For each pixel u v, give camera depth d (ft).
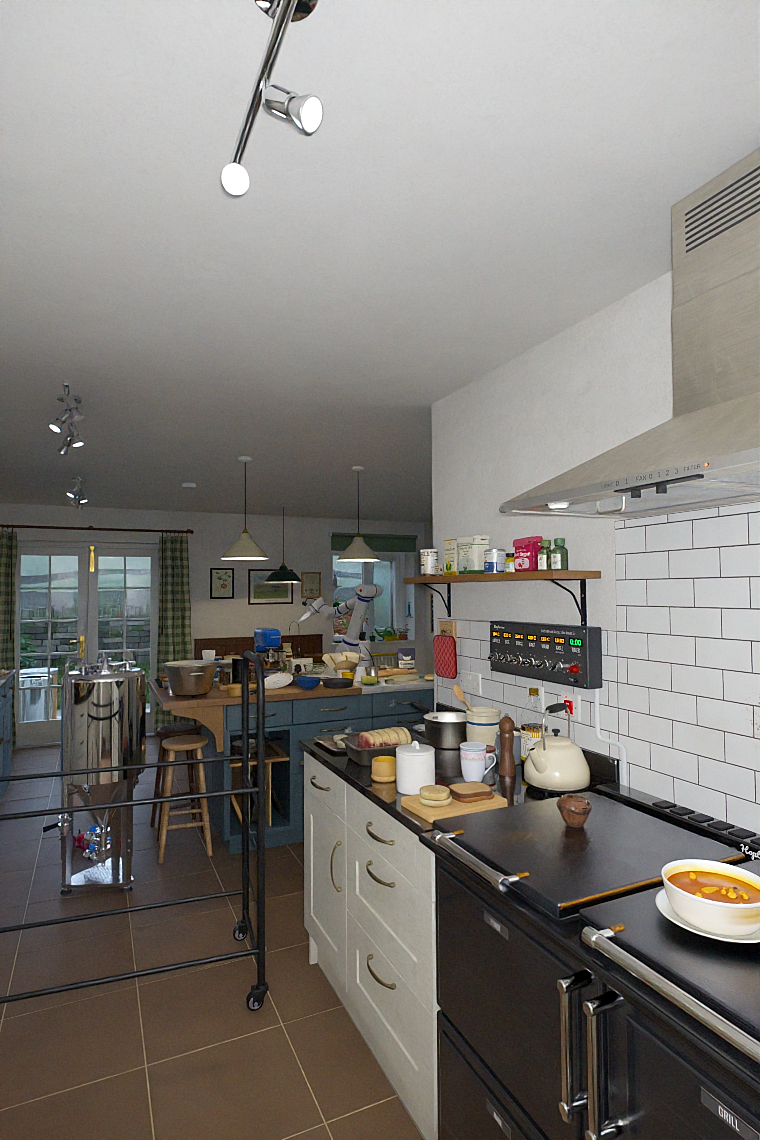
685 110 3.750
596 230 4.996
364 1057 6.656
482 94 3.618
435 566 8.753
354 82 3.526
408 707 13.250
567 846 4.592
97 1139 5.680
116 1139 5.678
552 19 3.146
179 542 21.583
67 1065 6.572
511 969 4.100
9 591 19.685
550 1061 3.746
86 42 3.258
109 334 6.939
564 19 3.146
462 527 8.805
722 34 3.237
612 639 6.201
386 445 12.322
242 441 11.912
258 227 4.923
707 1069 2.822
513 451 7.744
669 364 5.647
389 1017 6.008
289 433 11.335
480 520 8.395
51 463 13.804
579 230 4.995
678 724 5.494
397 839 5.824
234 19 3.133
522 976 3.995
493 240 5.129
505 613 7.870
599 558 6.412
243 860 8.938
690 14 3.124
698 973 3.065
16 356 7.564
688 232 4.533
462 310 6.407
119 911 8.395
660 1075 3.023
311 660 15.091
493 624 7.697
